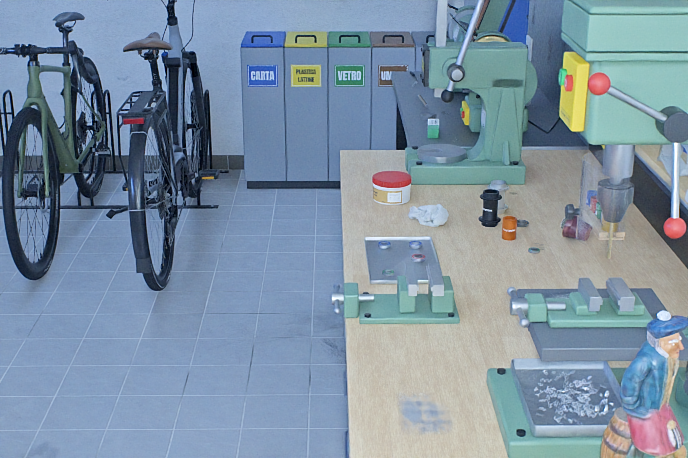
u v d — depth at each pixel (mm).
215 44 5480
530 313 1473
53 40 5460
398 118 3858
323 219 4976
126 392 3429
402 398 1615
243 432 3201
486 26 3416
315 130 5270
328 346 3739
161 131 4263
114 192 5345
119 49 5482
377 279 2043
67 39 4767
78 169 4796
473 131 3057
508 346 1781
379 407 1590
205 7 5410
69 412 3309
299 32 5410
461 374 1688
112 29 5444
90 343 3758
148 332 3842
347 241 2239
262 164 5330
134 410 3322
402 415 1568
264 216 5014
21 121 4029
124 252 4578
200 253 4569
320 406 3348
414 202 2478
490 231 2297
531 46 3719
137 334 3827
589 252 2183
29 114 4125
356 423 1546
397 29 5465
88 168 5702
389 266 2105
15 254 3981
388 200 2454
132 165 3783
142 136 3845
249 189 5395
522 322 1436
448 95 2502
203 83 5553
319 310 4024
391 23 5453
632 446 1245
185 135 5249
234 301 4099
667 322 1192
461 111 3132
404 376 1681
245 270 4391
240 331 3852
